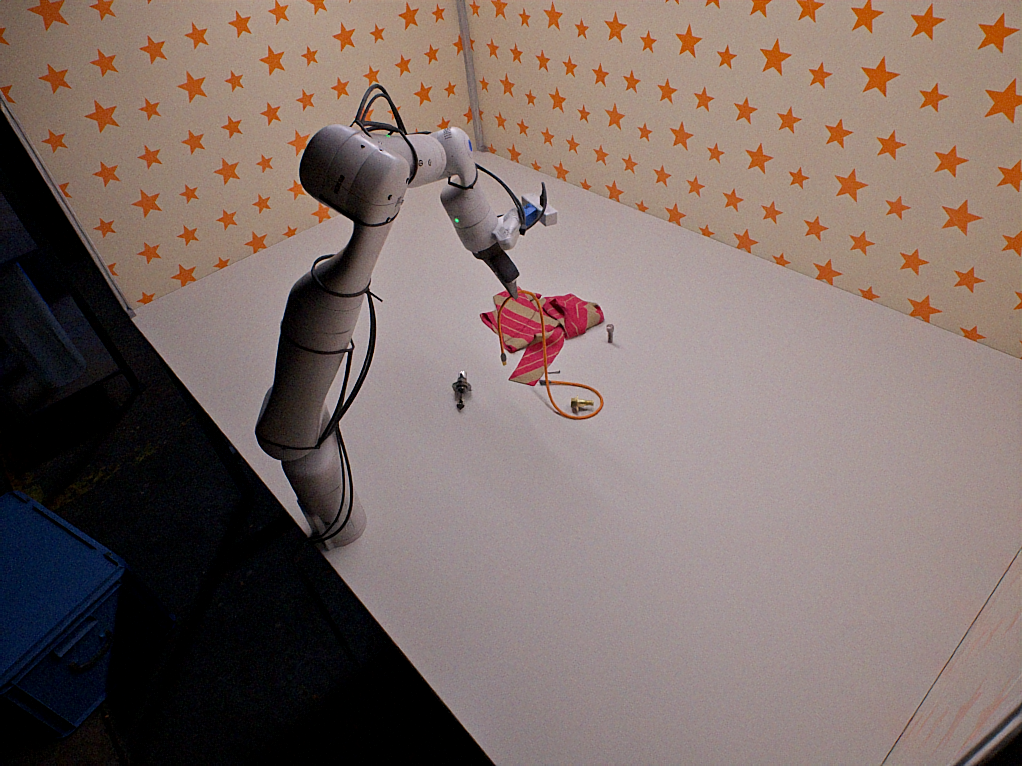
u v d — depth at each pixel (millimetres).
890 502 1130
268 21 1703
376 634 1910
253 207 1904
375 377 1502
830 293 1564
